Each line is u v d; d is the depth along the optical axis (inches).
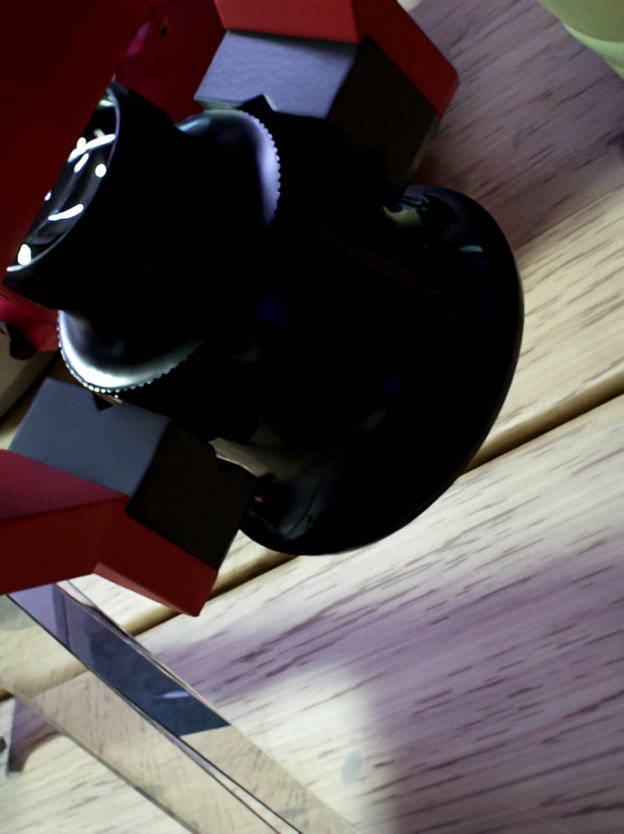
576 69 13.27
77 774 15.80
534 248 12.92
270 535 7.28
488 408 6.75
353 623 13.13
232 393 6.49
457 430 6.78
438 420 6.79
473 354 6.82
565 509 11.62
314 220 6.45
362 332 6.60
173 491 6.26
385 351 6.68
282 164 6.43
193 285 6.31
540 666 11.26
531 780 10.94
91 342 6.63
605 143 12.65
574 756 10.70
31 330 15.01
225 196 6.37
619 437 11.43
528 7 14.14
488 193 13.67
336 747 12.75
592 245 12.36
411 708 12.20
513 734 11.24
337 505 6.97
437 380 6.79
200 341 6.29
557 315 12.41
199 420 6.64
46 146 5.05
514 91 13.87
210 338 6.27
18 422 19.79
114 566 6.11
